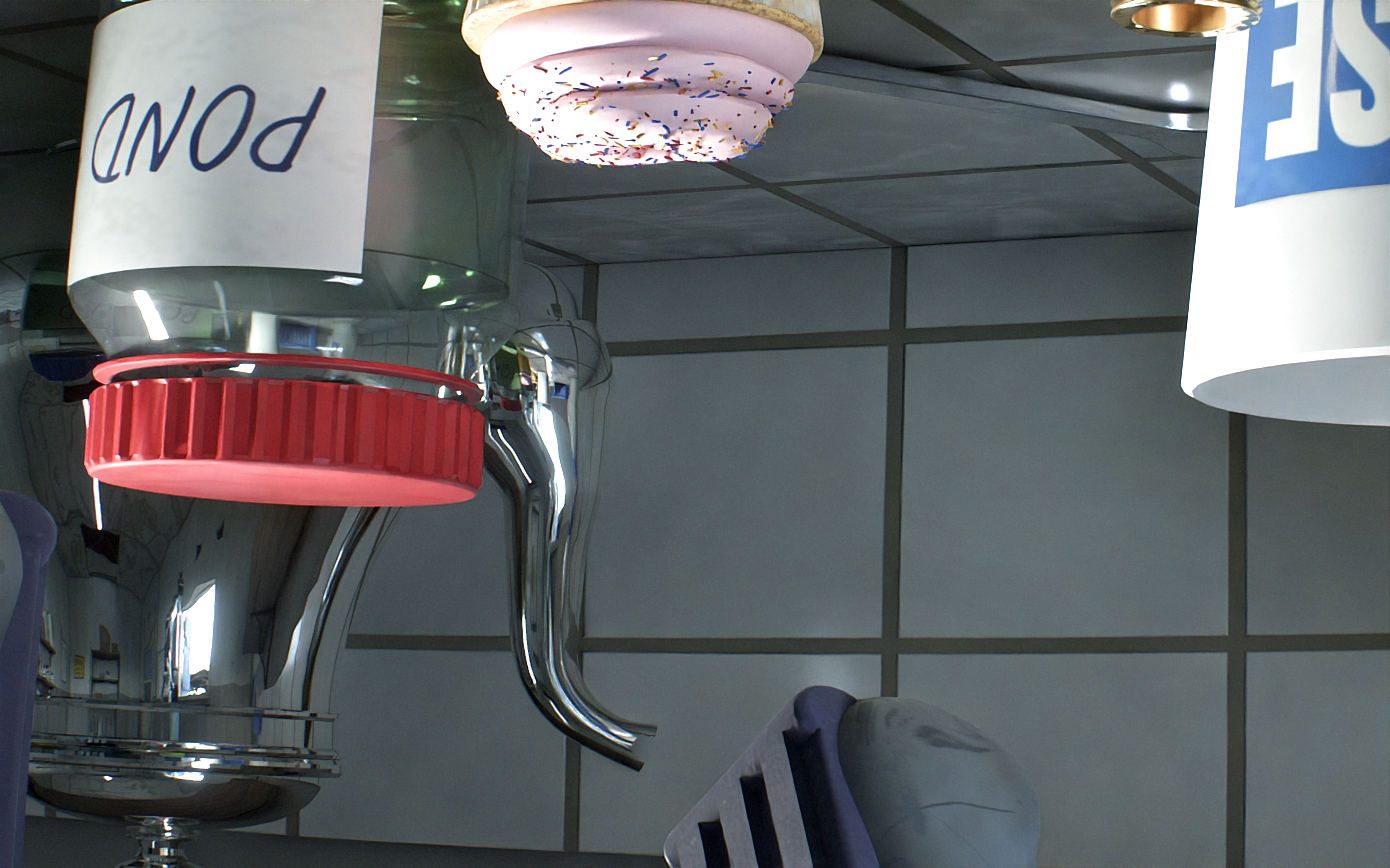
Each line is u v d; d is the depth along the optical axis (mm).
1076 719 768
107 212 502
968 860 130
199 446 489
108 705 634
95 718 634
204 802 643
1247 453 769
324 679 675
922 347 808
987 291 805
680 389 831
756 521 813
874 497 802
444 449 513
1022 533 785
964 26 580
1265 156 408
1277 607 756
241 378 492
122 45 510
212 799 643
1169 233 791
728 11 461
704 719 804
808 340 820
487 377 705
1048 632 776
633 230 798
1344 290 393
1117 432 783
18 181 658
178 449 491
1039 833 136
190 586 642
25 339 628
